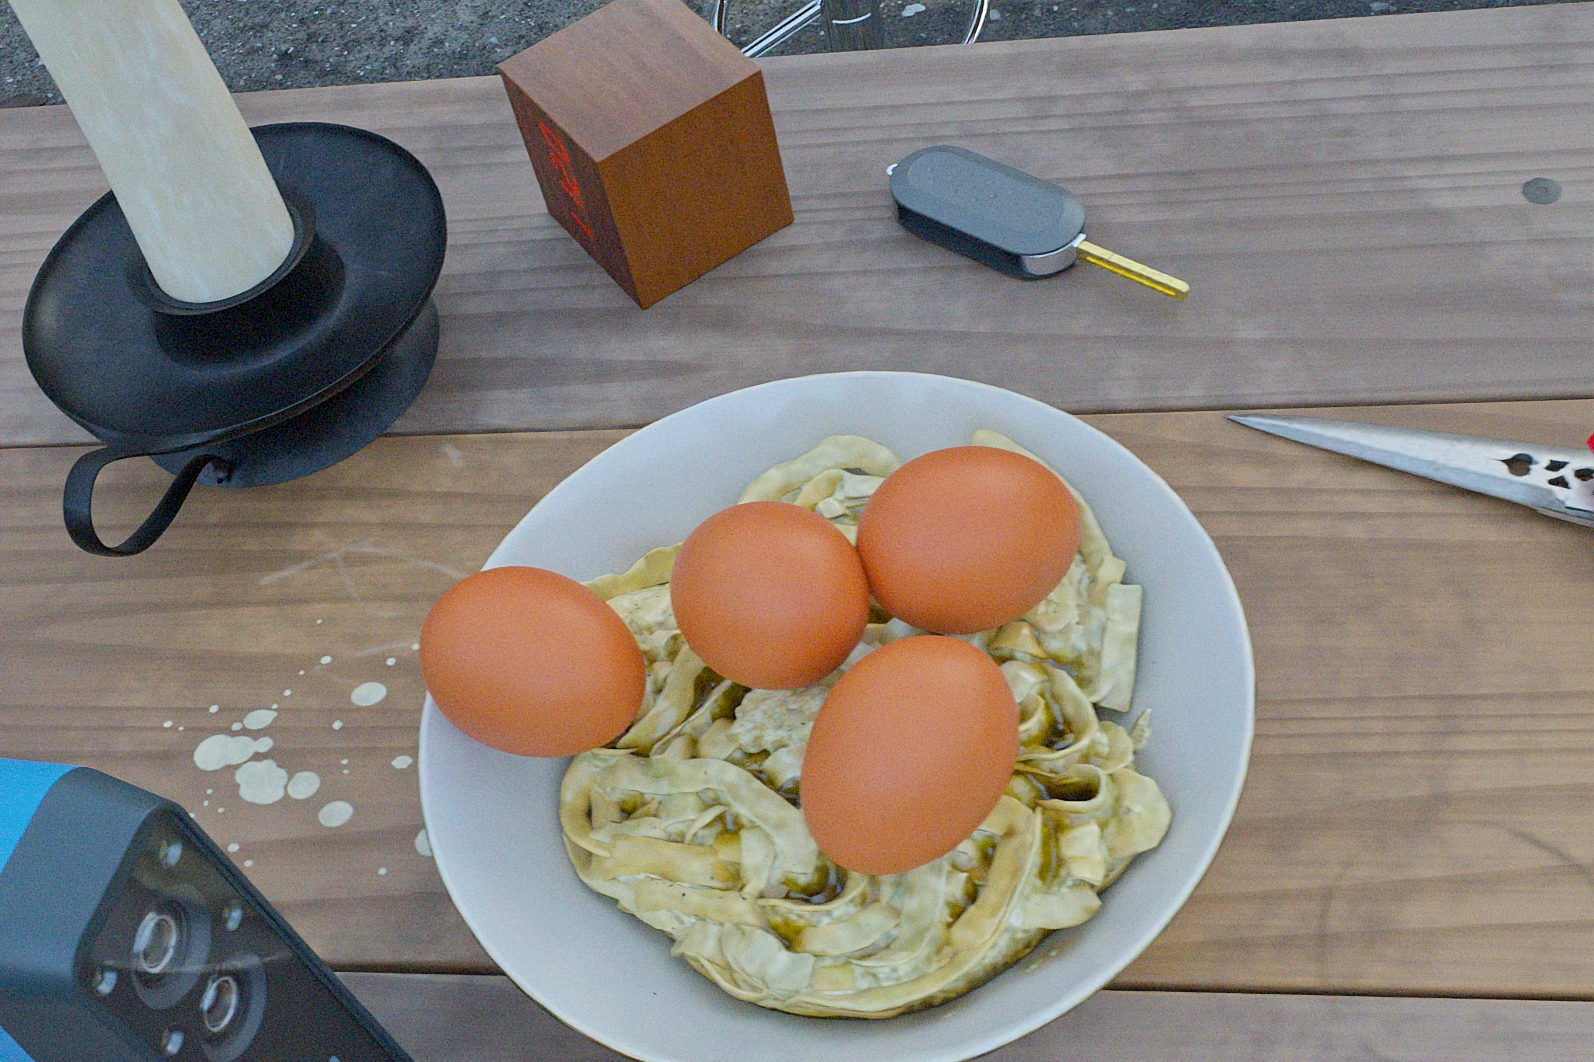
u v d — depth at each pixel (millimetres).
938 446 517
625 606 509
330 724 545
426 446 605
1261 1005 451
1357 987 451
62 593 592
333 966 500
